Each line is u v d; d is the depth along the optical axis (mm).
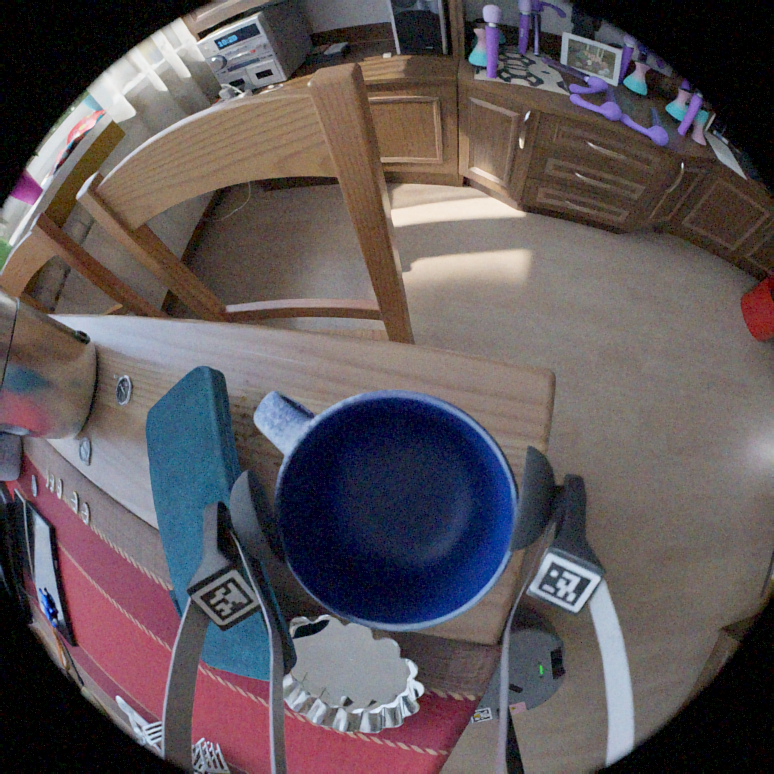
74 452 228
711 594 618
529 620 672
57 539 215
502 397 178
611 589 732
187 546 150
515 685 586
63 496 221
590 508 803
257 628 124
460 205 1062
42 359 160
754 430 705
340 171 205
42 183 417
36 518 215
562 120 550
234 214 1239
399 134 852
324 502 161
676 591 669
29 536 215
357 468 173
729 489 696
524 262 981
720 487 709
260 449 194
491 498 146
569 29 473
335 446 159
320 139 182
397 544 163
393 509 169
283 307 446
